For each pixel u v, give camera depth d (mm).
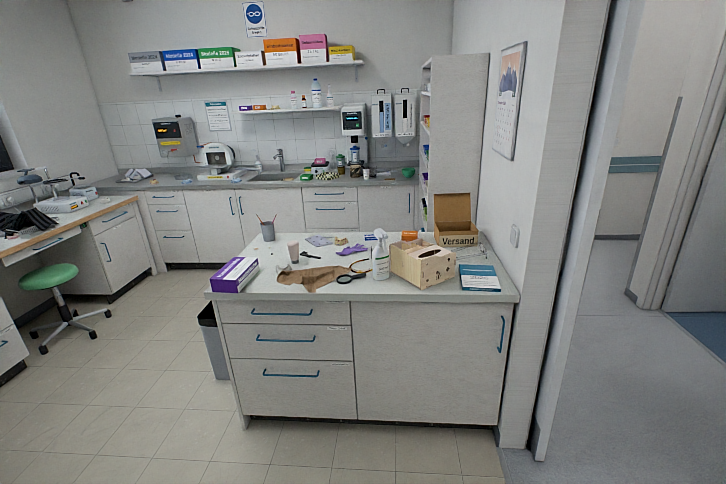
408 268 1540
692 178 2364
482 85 1955
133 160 3881
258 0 3208
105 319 2965
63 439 1923
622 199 3822
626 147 3620
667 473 1623
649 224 2694
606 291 3030
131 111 3678
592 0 1047
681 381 2107
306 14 3218
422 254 1615
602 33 1076
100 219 2994
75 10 3367
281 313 1564
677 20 3181
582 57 1104
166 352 2547
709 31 2169
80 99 3483
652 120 3505
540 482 1611
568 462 1689
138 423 1998
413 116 3105
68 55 3358
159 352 2550
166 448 1847
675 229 2506
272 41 3095
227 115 3607
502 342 1521
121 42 3441
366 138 3240
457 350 1605
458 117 2029
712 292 2635
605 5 1049
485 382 1661
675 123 2437
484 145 2035
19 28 2923
